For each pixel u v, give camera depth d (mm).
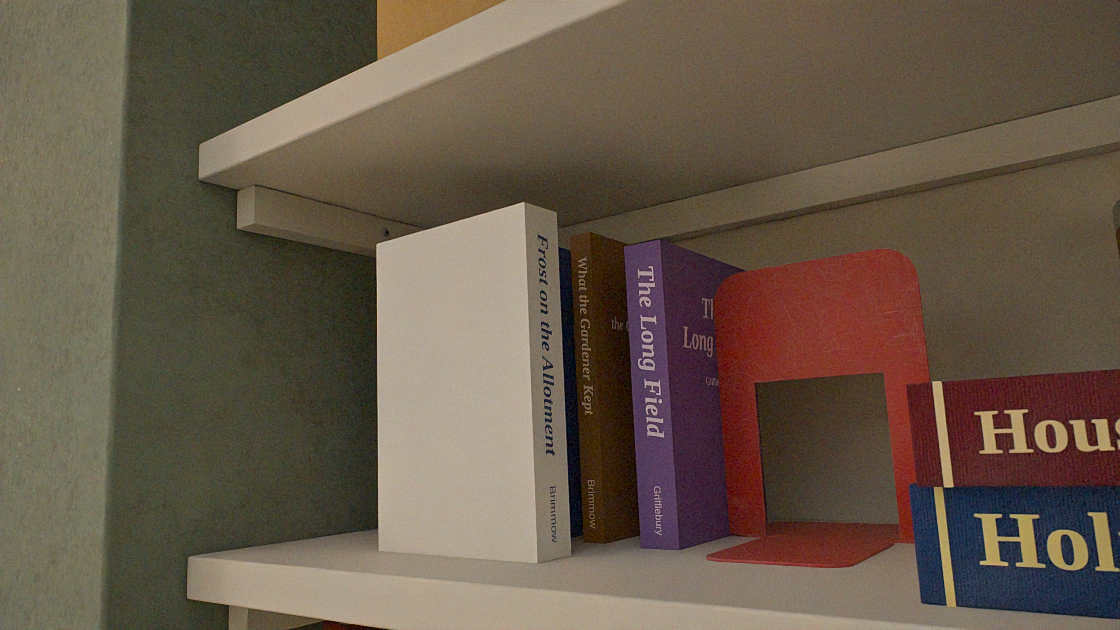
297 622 546
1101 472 247
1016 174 517
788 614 280
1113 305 479
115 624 475
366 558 465
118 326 498
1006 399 263
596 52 393
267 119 506
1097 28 391
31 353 567
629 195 627
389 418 500
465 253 472
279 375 587
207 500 530
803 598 301
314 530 594
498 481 439
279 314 593
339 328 636
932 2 360
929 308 541
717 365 512
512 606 352
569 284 557
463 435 459
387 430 500
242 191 570
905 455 437
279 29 625
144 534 495
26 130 615
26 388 567
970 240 530
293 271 608
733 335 504
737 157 551
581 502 536
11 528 558
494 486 440
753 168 576
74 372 523
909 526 432
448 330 475
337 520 612
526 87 429
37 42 619
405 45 456
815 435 578
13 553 552
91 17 562
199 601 518
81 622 483
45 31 611
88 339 515
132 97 523
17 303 592
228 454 547
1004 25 384
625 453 516
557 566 404
